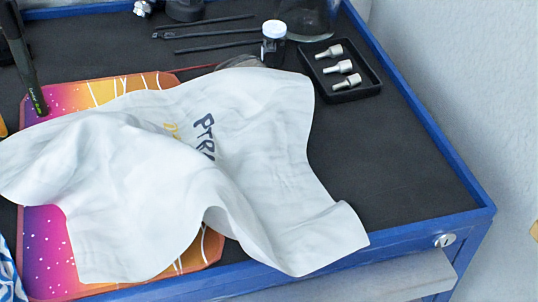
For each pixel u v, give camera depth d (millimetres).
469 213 511
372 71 642
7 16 491
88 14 722
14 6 488
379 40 871
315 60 673
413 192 538
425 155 574
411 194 536
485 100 637
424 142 587
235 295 487
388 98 635
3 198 510
